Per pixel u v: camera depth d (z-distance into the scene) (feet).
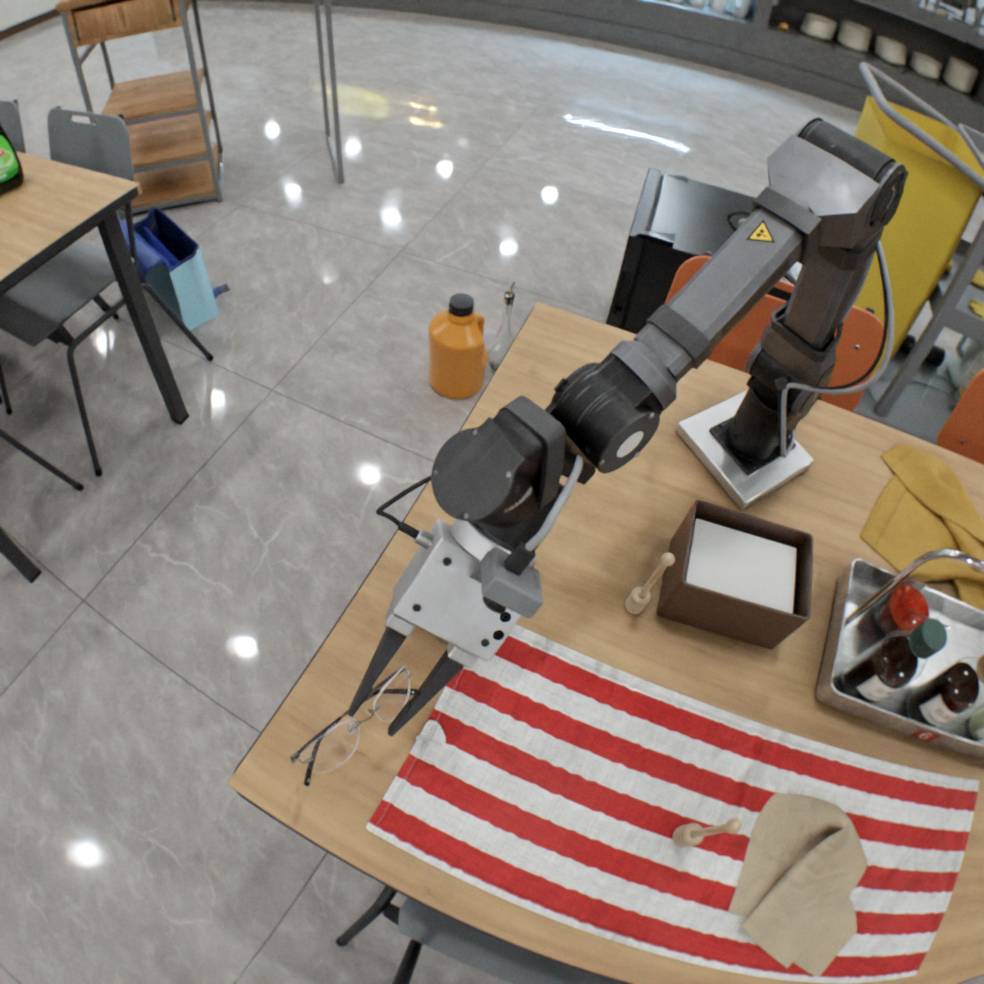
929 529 1.891
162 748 3.579
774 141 10.123
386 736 1.614
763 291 1.239
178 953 2.556
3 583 4.456
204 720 3.740
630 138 9.981
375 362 6.226
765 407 2.006
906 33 10.808
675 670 1.687
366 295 7.006
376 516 4.940
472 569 1.344
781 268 1.219
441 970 2.516
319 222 8.176
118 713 3.743
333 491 5.131
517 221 8.044
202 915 2.764
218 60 13.950
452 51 13.597
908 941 0.783
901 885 0.972
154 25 6.814
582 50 13.762
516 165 9.221
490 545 1.314
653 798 1.406
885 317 1.452
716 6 12.493
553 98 11.315
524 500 1.209
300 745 1.598
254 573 4.586
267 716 3.772
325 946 2.650
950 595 1.678
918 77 10.448
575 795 1.443
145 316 4.836
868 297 4.306
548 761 1.525
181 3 6.717
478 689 1.704
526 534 1.324
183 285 6.344
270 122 10.790
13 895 2.674
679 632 1.778
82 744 3.554
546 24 14.745
